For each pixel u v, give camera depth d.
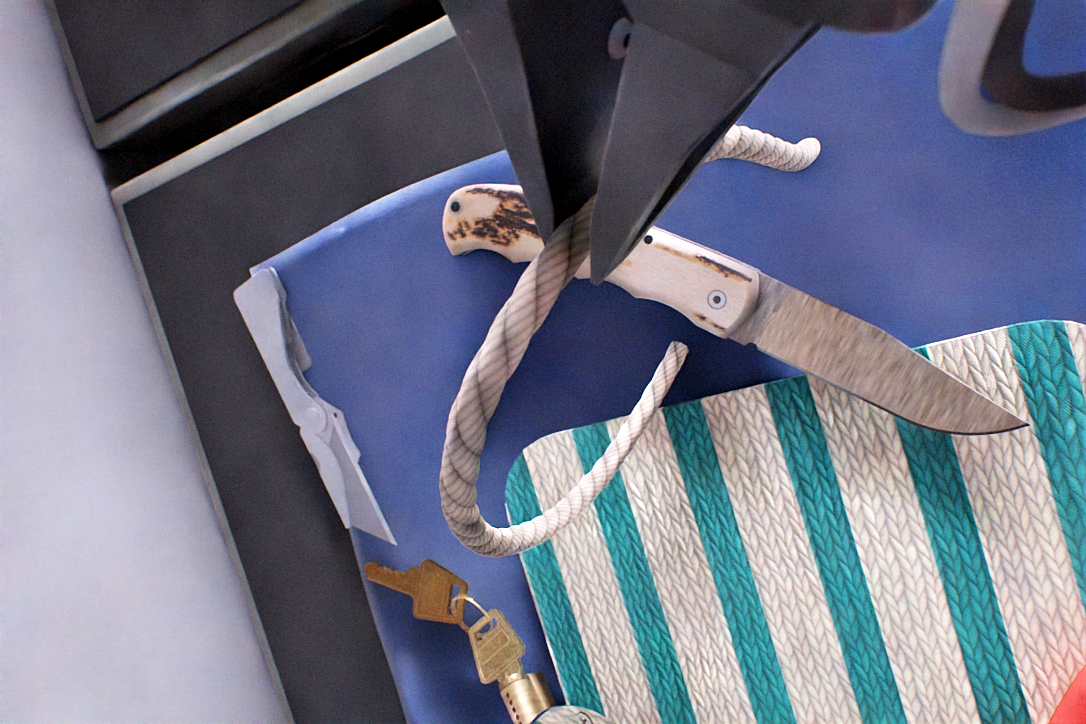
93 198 0.420
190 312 0.410
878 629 0.295
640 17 0.096
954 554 0.280
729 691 0.323
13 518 0.353
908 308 0.276
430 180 0.340
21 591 0.349
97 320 0.407
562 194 0.140
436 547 0.373
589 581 0.339
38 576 0.356
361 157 0.353
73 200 0.411
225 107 0.421
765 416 0.297
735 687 0.321
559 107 0.129
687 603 0.323
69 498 0.375
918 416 0.272
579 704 0.352
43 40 0.417
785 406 0.294
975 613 0.280
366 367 0.371
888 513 0.286
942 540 0.281
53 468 0.372
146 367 0.424
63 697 0.353
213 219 0.393
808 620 0.305
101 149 0.431
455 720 0.386
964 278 0.267
